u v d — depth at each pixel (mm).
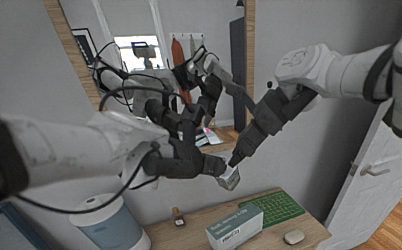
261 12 476
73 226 648
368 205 1078
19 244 531
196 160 377
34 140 136
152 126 265
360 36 641
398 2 603
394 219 1875
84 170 188
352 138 1036
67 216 614
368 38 659
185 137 379
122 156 226
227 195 901
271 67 590
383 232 1736
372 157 735
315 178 1140
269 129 417
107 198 529
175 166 298
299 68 308
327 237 734
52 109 421
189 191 784
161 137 279
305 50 304
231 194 909
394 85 208
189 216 826
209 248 690
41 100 400
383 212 1293
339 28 591
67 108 434
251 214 657
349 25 597
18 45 323
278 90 377
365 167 752
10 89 360
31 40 328
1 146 111
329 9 537
